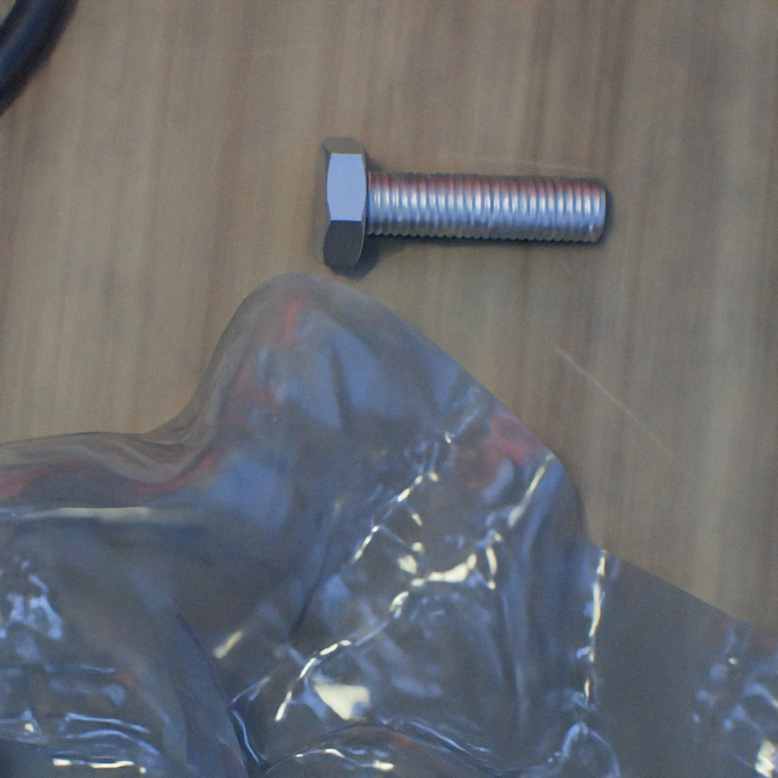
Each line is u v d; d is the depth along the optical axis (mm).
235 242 389
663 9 393
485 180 380
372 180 378
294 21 393
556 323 388
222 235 390
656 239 390
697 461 387
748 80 392
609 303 389
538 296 389
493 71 392
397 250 389
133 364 388
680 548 385
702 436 387
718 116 391
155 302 389
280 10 393
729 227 390
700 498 386
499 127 391
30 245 389
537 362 388
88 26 392
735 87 392
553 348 388
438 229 380
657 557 385
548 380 388
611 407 387
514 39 392
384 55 392
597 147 391
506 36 392
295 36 392
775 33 393
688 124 391
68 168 390
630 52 392
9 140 391
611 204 390
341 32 392
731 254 389
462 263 389
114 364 388
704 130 391
